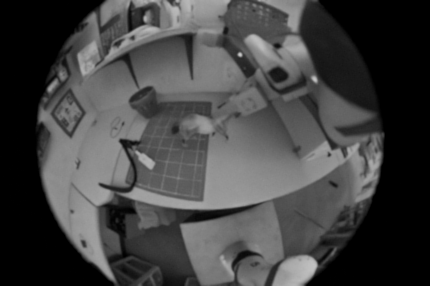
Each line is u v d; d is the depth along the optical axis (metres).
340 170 0.791
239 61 0.134
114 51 0.148
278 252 0.192
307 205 0.678
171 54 0.361
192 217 0.473
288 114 0.388
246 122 0.425
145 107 0.367
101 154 0.318
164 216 0.549
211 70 0.457
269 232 0.283
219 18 0.219
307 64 0.063
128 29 0.109
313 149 0.244
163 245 0.537
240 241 0.273
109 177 0.263
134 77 0.412
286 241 0.478
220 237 0.296
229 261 0.174
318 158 0.310
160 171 0.299
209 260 0.219
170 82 0.497
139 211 0.380
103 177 0.257
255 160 0.326
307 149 0.276
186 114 0.446
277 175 0.290
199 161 0.323
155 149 0.345
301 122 0.307
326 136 0.108
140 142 0.361
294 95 0.110
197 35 0.293
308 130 0.270
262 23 0.143
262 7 0.094
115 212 0.472
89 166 0.268
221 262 0.209
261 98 0.128
